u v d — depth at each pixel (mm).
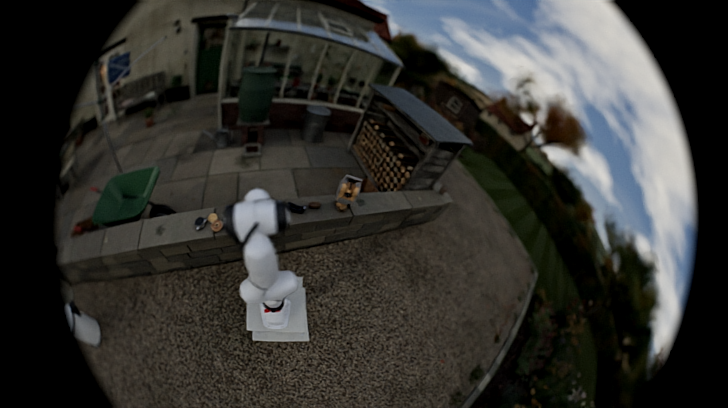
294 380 918
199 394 460
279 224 495
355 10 2387
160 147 1383
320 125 2661
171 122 1700
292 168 2338
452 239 2698
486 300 2204
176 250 785
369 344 1333
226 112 1979
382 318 1532
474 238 3018
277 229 499
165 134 1526
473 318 1919
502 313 2174
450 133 1798
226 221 407
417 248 2262
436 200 2267
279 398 773
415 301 1779
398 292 1771
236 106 2011
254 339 975
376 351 1312
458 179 4406
